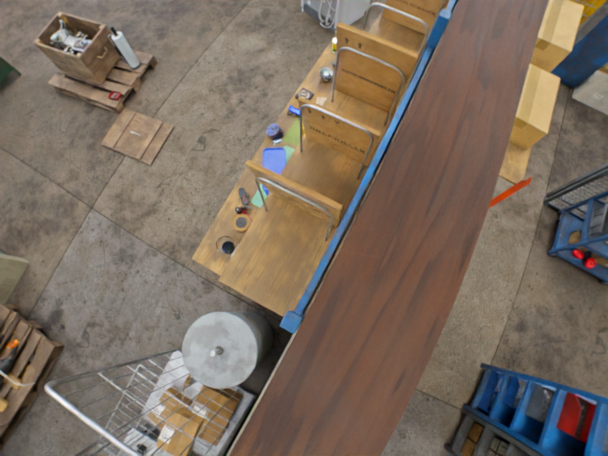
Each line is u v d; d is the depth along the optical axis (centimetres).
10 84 356.0
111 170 320.7
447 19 93.6
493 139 32.1
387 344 27.1
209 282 290.8
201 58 356.4
